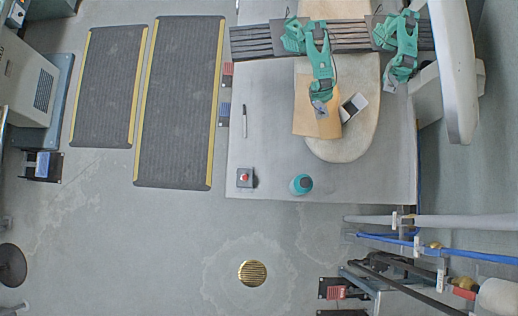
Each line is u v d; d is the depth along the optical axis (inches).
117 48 88.68
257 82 55.26
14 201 82.18
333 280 79.40
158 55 88.25
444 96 25.91
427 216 35.48
